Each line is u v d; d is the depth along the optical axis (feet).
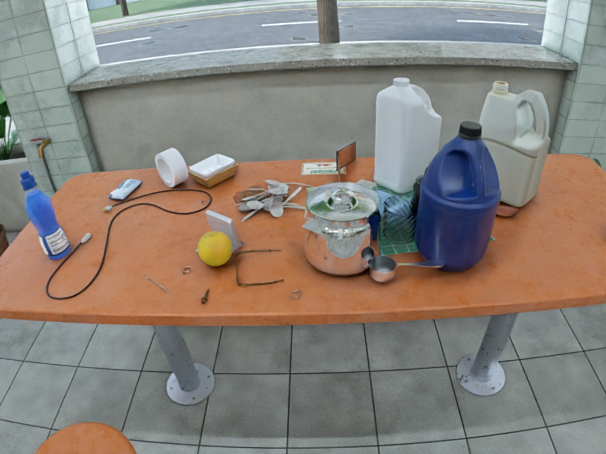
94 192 3.925
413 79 6.300
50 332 5.539
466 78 6.250
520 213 3.204
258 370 4.961
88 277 2.842
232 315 2.500
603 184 3.523
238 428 4.308
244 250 3.019
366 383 4.717
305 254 2.827
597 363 4.535
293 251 2.978
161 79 6.087
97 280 2.811
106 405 4.545
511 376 4.583
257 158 7.169
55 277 2.854
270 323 2.528
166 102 6.570
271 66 5.978
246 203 3.562
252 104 6.596
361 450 4.021
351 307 2.492
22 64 5.779
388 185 3.549
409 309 2.452
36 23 5.408
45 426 4.245
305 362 5.029
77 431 2.792
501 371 4.636
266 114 6.695
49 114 6.316
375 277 2.605
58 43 5.727
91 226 3.408
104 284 2.772
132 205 3.632
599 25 5.277
